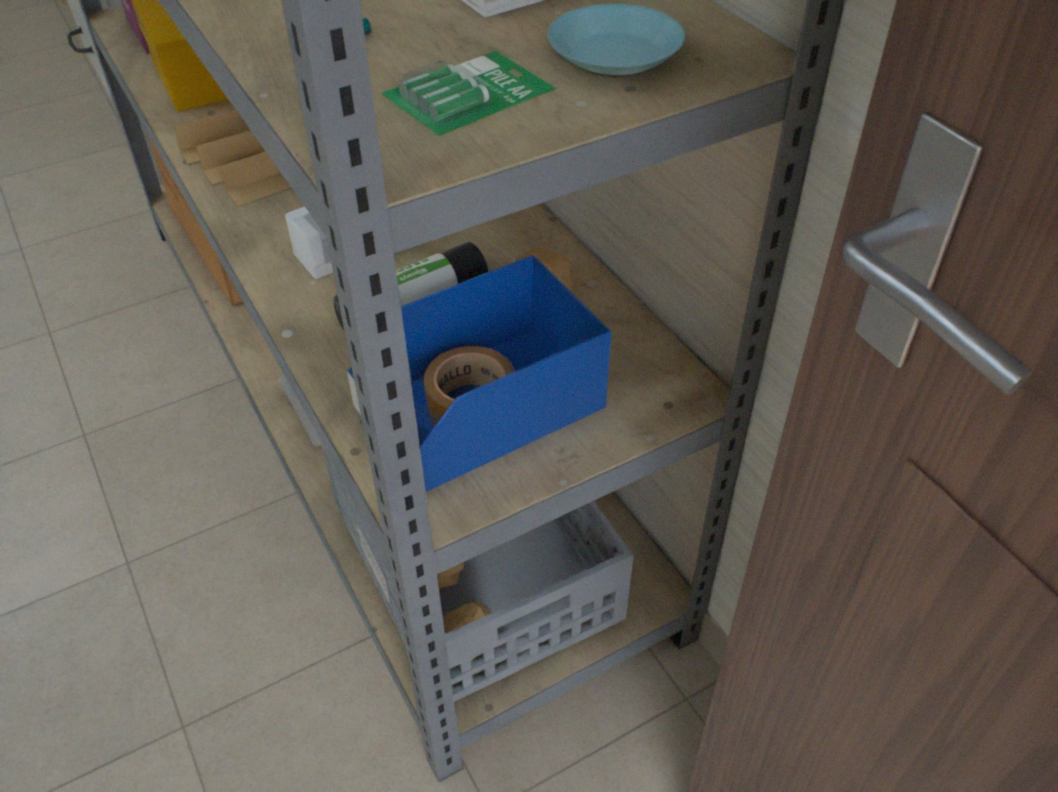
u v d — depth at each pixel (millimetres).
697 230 1114
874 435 672
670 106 796
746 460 1204
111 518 1693
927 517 647
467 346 1141
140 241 2249
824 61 833
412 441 874
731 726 1068
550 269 1247
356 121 642
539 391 1056
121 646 1519
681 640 1484
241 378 1792
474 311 1156
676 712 1433
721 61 848
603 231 1314
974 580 627
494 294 1157
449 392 1159
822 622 821
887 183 578
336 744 1405
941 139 525
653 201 1175
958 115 516
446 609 1427
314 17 584
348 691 1462
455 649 1241
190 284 2020
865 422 676
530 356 1200
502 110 794
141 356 1979
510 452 1097
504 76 831
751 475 1206
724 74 832
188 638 1528
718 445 1251
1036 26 459
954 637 666
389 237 717
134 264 2189
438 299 1112
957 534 626
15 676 1485
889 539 692
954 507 620
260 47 876
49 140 2560
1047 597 576
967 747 697
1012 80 480
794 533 810
